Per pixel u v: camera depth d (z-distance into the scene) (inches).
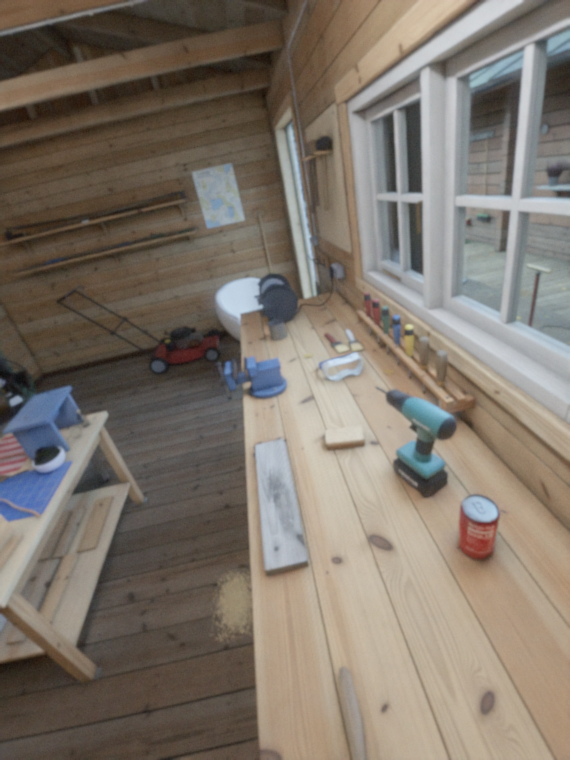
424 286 42.57
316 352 61.56
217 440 101.84
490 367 32.44
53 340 163.82
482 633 22.04
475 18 23.82
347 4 43.07
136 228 146.63
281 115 103.70
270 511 32.76
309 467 37.92
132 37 95.63
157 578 67.32
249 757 42.98
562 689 18.91
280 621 25.07
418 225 40.40
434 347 41.36
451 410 36.39
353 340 61.53
